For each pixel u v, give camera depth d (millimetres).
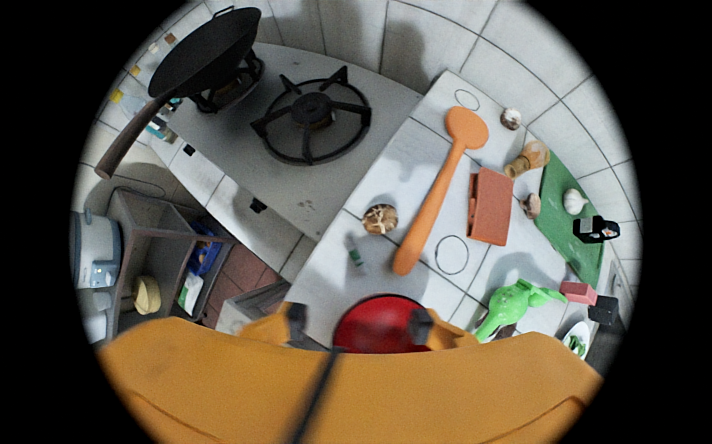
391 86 316
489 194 225
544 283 237
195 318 903
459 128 249
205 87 232
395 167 256
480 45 191
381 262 245
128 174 407
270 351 52
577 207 206
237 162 305
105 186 323
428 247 246
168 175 612
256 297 362
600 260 225
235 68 262
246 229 393
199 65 268
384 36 279
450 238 246
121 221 342
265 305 383
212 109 299
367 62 378
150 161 484
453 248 245
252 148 307
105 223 275
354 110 269
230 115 316
